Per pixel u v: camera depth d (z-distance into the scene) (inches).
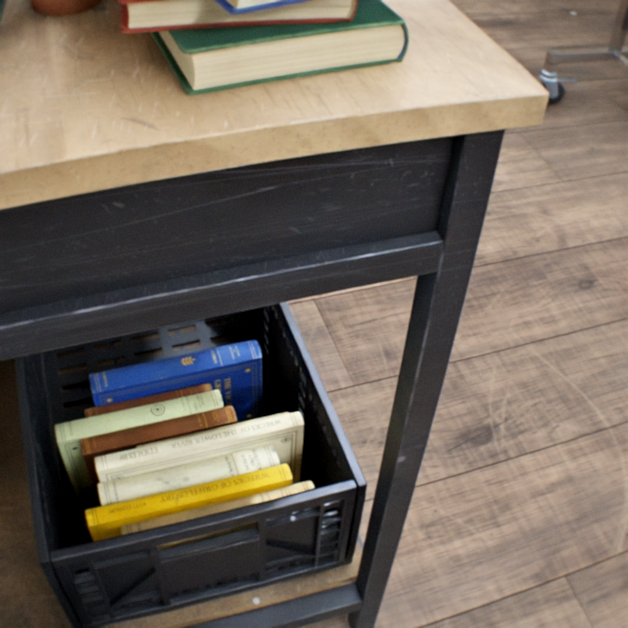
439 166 20.21
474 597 44.08
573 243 67.17
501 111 18.38
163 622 36.49
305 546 36.62
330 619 42.97
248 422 38.29
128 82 17.90
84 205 17.62
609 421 53.49
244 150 16.94
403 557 45.89
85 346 48.31
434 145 19.65
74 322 19.38
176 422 38.01
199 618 36.77
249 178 18.61
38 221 17.49
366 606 39.09
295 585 38.23
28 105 17.14
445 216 21.23
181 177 17.96
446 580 44.85
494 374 56.27
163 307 20.01
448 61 19.22
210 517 32.02
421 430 28.24
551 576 45.04
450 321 24.22
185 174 16.91
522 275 63.91
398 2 21.77
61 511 39.10
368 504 48.44
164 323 20.42
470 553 46.14
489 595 44.17
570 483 49.80
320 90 17.84
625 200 72.22
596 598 43.96
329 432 36.19
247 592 37.86
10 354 19.42
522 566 45.53
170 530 31.50
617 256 66.25
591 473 50.37
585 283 63.57
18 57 18.84
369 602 38.81
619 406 54.47
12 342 19.16
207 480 35.39
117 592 34.40
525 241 67.02
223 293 20.33
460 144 19.49
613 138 80.15
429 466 50.57
